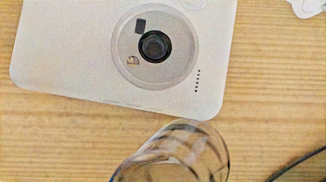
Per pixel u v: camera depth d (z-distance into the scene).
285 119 0.410
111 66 0.366
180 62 0.369
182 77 0.365
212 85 0.374
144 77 0.365
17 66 0.365
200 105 0.371
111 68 0.366
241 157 0.403
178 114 0.380
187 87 0.370
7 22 0.401
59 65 0.364
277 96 0.412
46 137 0.392
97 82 0.366
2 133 0.390
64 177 0.389
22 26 0.370
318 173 0.406
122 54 0.366
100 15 0.371
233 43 0.414
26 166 0.388
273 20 0.420
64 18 0.368
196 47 0.368
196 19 0.376
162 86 0.363
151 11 0.372
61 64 0.364
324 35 0.422
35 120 0.393
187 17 0.376
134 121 0.399
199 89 0.371
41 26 0.367
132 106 0.379
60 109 0.396
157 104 0.371
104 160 0.393
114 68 0.367
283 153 0.406
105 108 0.399
